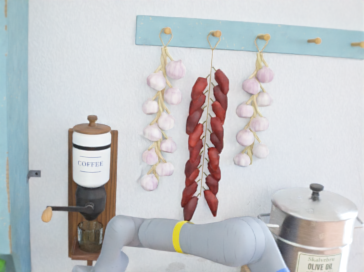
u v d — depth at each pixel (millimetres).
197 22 1441
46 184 1544
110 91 1489
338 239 1376
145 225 1160
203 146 1560
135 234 1205
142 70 1482
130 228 1195
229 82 1516
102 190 1463
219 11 1458
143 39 1439
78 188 1457
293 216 1372
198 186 1592
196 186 1566
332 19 1495
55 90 1472
